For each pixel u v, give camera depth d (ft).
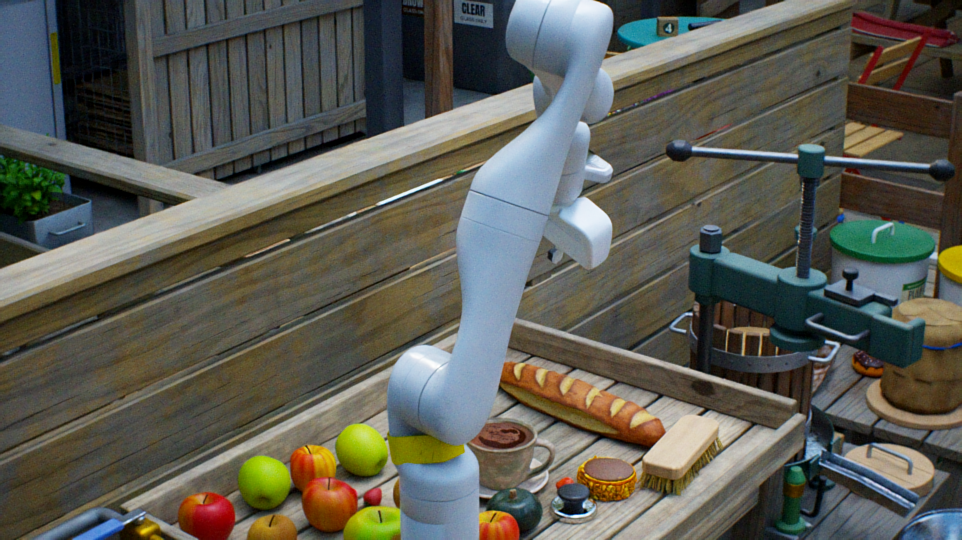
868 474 8.563
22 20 17.621
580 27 5.163
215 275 6.619
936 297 12.036
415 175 7.585
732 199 10.531
